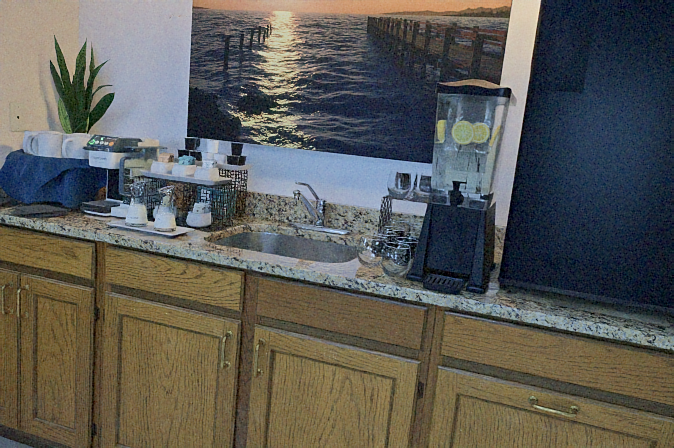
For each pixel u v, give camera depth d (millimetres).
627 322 1293
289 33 2043
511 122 1871
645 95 1272
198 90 2197
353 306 1471
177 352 1679
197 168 1868
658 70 1257
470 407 1409
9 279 1861
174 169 1894
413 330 1426
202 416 1681
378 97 1968
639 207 1306
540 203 1381
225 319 1613
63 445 1911
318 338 1527
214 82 2170
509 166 1892
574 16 1301
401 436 1477
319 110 2046
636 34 1263
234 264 1550
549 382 1352
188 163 1909
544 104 1348
